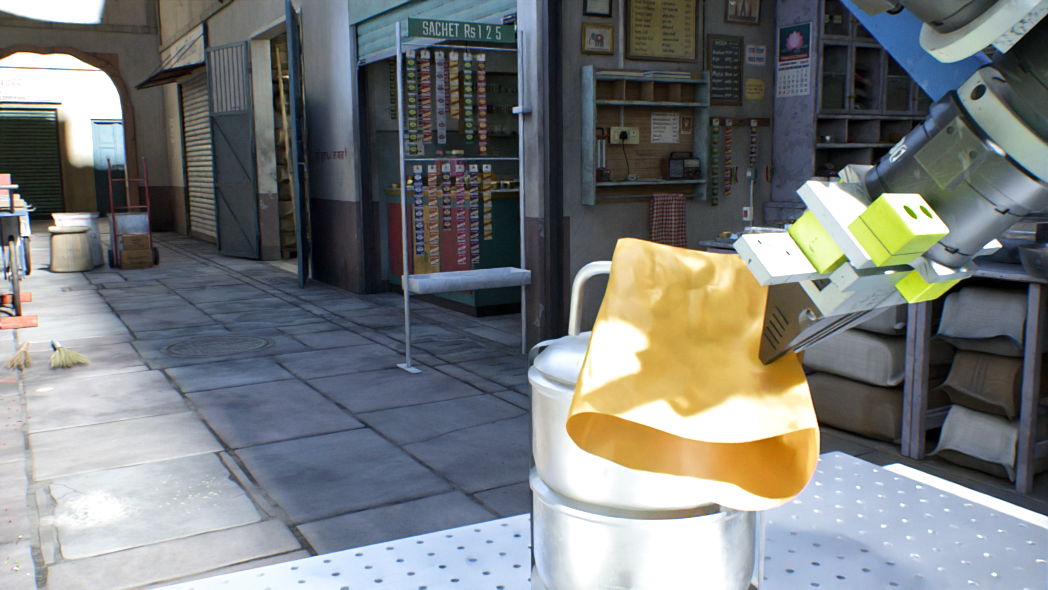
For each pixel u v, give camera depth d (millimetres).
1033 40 337
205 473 3078
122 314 6475
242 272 8971
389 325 5883
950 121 357
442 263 6468
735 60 5309
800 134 5337
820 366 3482
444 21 4480
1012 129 341
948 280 388
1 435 3550
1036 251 2580
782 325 421
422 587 652
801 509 785
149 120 14758
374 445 3363
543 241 4802
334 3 7264
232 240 10356
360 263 7298
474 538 733
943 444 3053
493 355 4919
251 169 9841
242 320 6149
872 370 3288
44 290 7832
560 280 4848
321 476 3036
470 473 3048
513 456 3219
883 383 3273
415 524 2622
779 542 718
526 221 4881
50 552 2463
